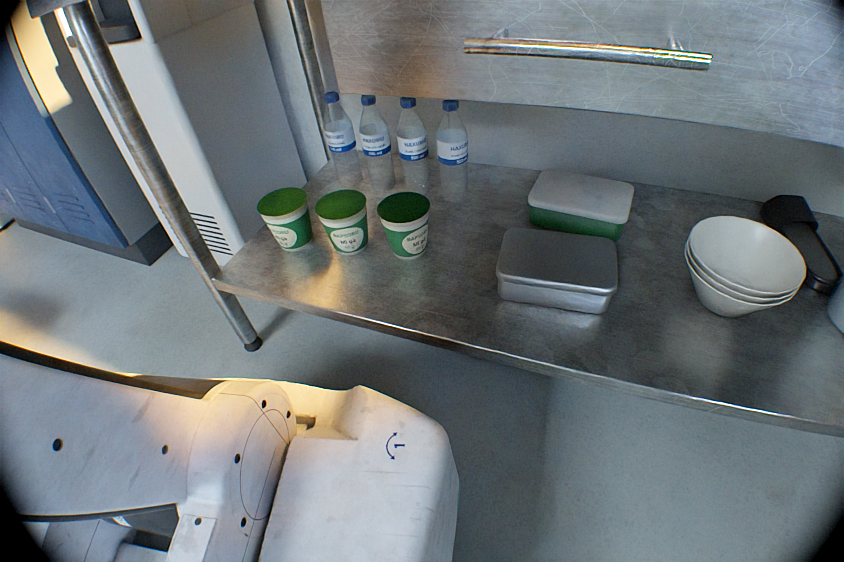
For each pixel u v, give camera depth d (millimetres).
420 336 677
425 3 330
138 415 275
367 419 432
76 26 487
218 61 890
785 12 243
